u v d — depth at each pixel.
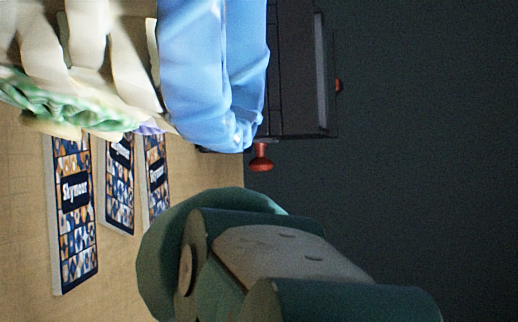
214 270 0.149
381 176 2.807
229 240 0.150
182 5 0.282
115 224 0.646
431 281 2.805
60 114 0.337
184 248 0.161
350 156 2.810
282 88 0.904
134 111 0.333
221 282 0.145
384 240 2.809
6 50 0.302
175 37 0.285
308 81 0.903
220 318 0.141
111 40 0.292
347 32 2.807
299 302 0.123
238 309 0.137
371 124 2.807
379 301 0.127
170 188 0.812
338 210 2.812
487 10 2.795
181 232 0.166
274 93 0.904
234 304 0.138
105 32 0.293
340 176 2.811
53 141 0.543
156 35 0.284
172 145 0.825
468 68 2.797
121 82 0.297
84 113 0.335
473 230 2.800
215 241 0.152
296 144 2.814
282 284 0.125
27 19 0.295
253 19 0.456
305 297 0.124
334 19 2.808
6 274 0.488
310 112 0.903
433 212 2.804
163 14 0.283
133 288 0.697
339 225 2.812
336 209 2.812
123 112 0.335
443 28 2.799
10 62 0.310
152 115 0.336
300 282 0.127
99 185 0.628
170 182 0.813
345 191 2.811
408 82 2.803
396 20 2.803
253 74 0.451
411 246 2.806
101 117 0.331
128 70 0.295
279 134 0.904
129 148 0.684
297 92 0.903
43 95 0.323
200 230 0.157
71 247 0.564
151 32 0.450
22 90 0.322
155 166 0.750
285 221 0.161
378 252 2.809
